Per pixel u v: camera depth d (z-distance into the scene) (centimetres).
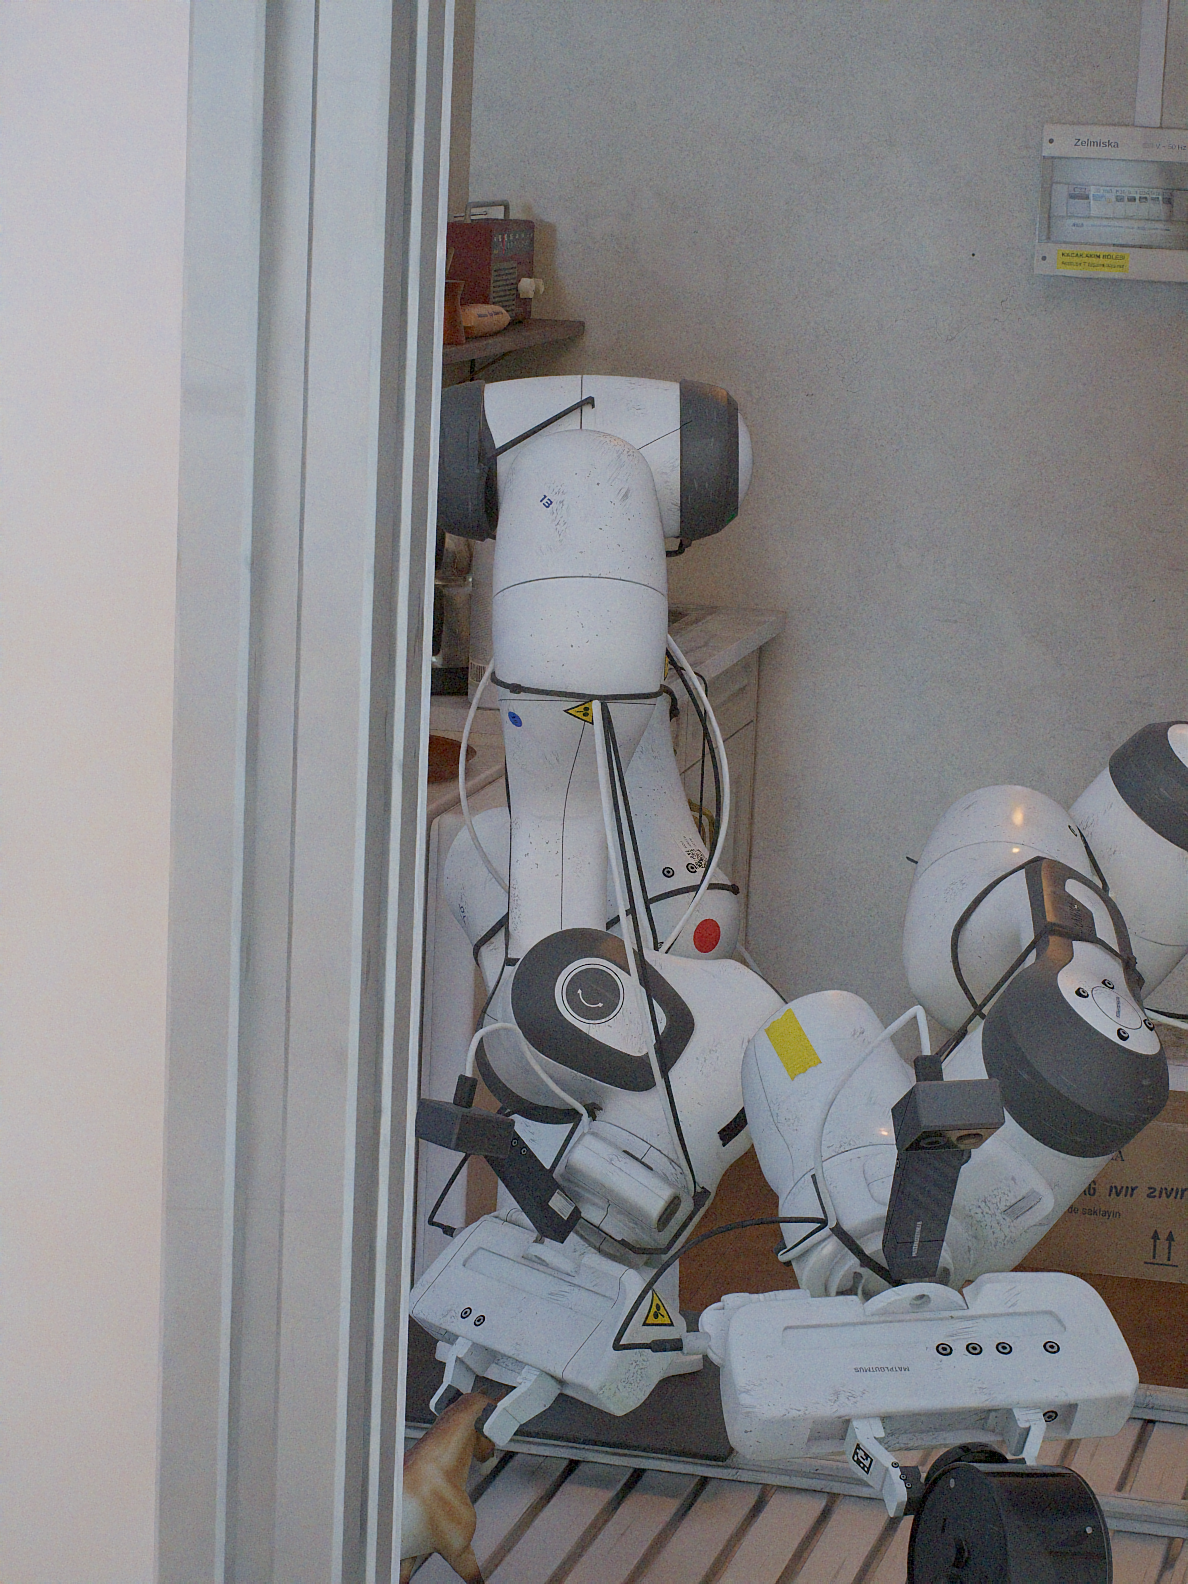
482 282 602.6
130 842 82.1
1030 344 628.2
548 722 242.4
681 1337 189.9
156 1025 82.6
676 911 261.0
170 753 81.6
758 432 640.7
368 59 74.1
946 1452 183.7
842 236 632.3
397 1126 80.9
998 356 629.7
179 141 79.4
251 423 75.9
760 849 652.1
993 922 217.6
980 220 626.8
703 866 263.4
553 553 241.5
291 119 75.6
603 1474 263.4
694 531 255.4
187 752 77.2
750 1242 602.8
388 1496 82.6
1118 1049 198.5
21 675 82.0
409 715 79.2
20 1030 83.4
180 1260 79.0
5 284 80.7
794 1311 190.1
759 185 634.1
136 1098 83.0
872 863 648.1
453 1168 485.1
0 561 81.7
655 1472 264.2
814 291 634.8
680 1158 232.7
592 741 243.8
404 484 77.9
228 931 77.6
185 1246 78.9
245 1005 78.4
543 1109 240.6
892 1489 184.0
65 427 80.9
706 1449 261.4
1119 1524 256.9
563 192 641.7
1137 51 616.8
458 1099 229.2
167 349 80.1
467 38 636.9
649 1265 237.9
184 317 75.8
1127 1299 582.3
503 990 238.9
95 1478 84.7
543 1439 266.5
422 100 76.6
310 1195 78.1
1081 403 627.9
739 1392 185.9
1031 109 622.1
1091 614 633.0
